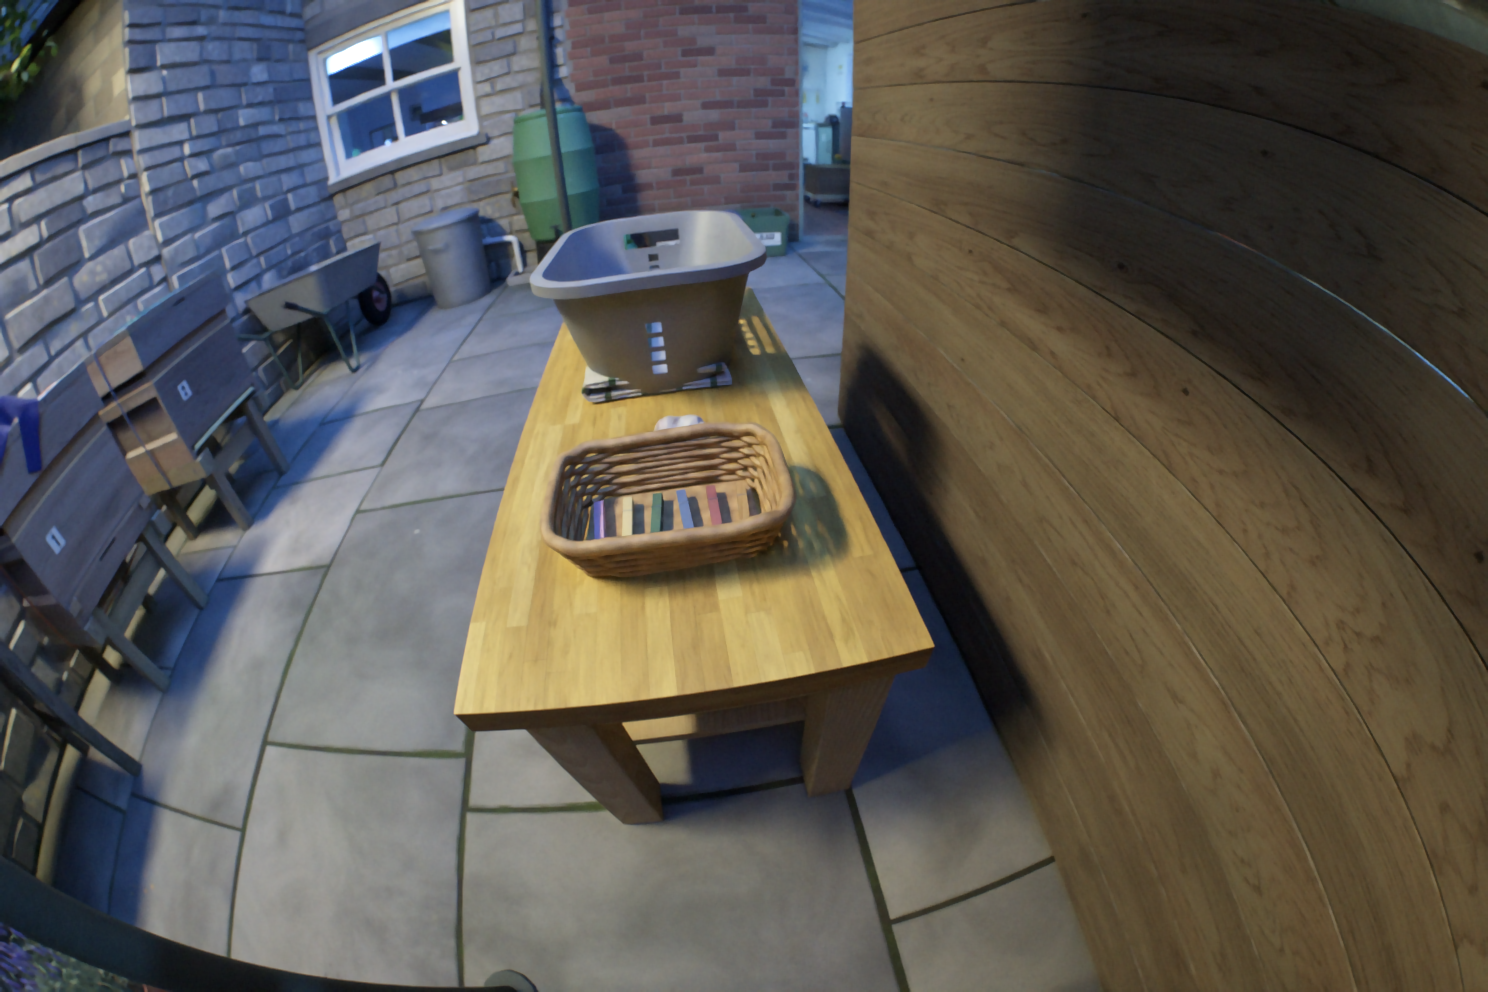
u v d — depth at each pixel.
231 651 0.887
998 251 0.634
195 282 0.914
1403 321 0.143
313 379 2.194
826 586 0.470
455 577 1.125
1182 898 0.338
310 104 1.854
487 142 2.508
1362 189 0.140
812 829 0.713
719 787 0.773
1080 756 0.573
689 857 0.680
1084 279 0.484
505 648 0.418
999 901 0.586
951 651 0.958
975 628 0.874
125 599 0.672
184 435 0.945
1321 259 0.199
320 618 1.005
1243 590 0.329
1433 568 0.136
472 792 0.736
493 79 2.243
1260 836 0.261
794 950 0.562
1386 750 0.153
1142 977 0.355
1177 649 0.412
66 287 0.550
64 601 0.425
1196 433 0.373
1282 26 0.131
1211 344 0.335
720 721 0.669
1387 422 0.173
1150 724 0.446
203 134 1.073
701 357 0.712
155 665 0.791
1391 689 0.162
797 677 0.402
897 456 1.152
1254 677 0.309
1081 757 0.571
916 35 0.640
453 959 0.500
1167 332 0.385
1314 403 0.238
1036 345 0.602
